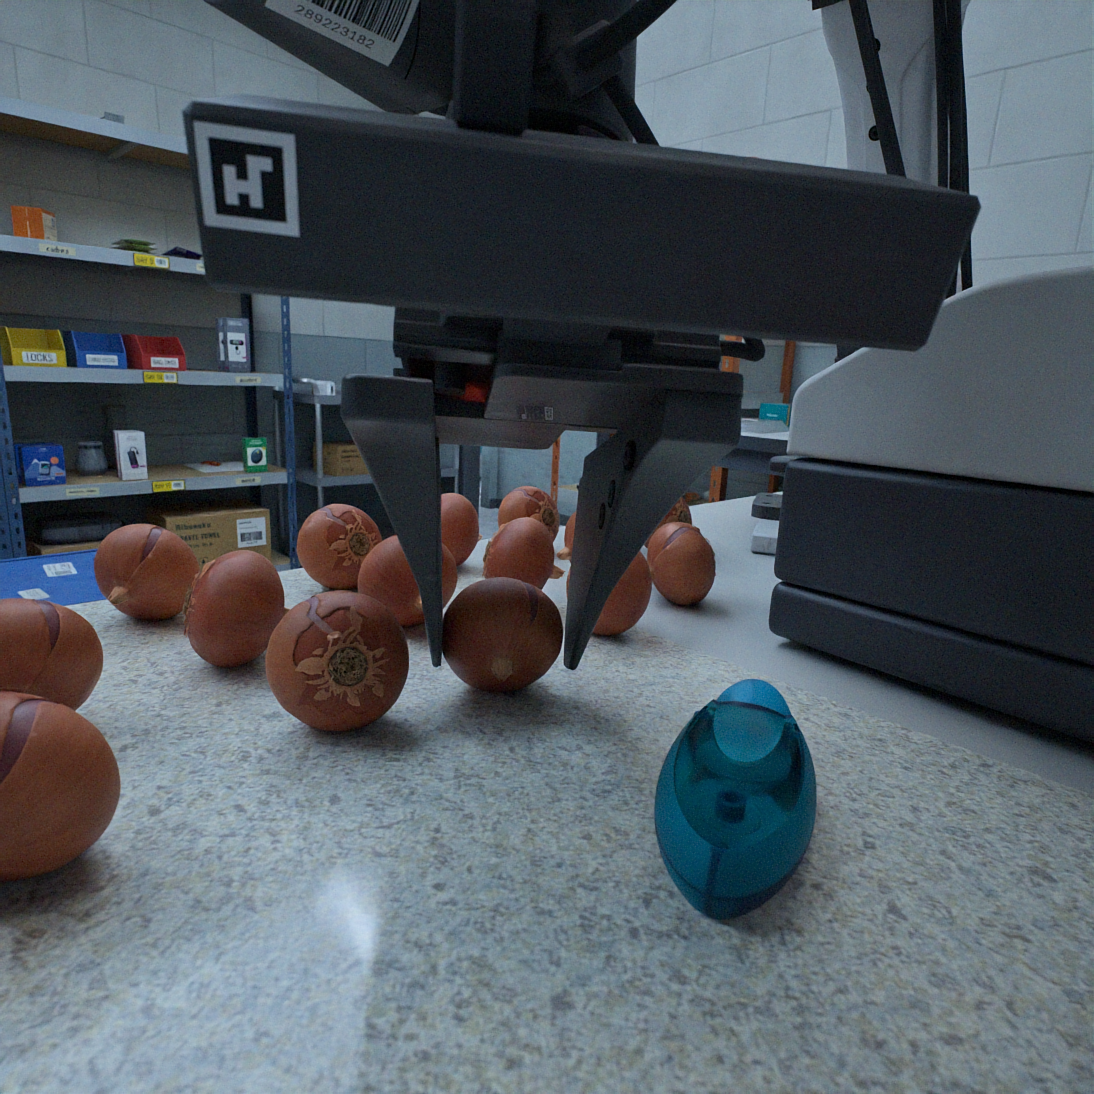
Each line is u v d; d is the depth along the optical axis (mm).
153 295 2922
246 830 179
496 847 177
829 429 291
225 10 158
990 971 146
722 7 2312
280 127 102
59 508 2845
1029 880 174
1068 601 234
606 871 170
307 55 169
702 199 112
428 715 242
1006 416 242
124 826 178
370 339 3619
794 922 157
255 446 2951
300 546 355
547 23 190
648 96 2555
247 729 227
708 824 169
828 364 2209
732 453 1612
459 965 142
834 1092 120
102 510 2950
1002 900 167
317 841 176
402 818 187
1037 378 234
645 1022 131
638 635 326
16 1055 120
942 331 254
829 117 2114
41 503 2800
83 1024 126
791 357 2262
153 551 298
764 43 2227
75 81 2615
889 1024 133
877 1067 125
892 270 121
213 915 151
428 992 135
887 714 263
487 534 4495
